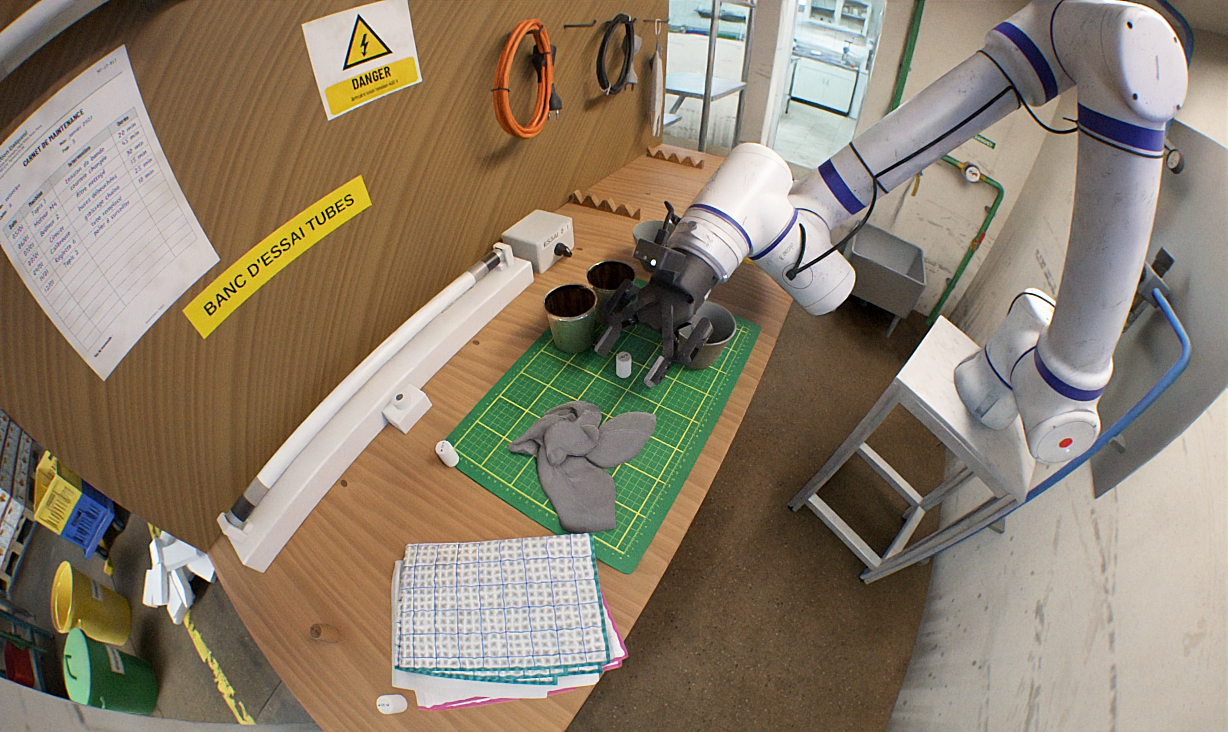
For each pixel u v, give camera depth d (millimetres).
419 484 482
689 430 528
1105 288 255
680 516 461
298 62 275
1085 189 227
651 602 1171
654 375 480
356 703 309
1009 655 552
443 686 330
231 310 354
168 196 221
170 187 218
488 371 595
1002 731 413
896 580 1147
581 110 777
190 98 186
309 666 325
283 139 318
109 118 110
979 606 780
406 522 450
